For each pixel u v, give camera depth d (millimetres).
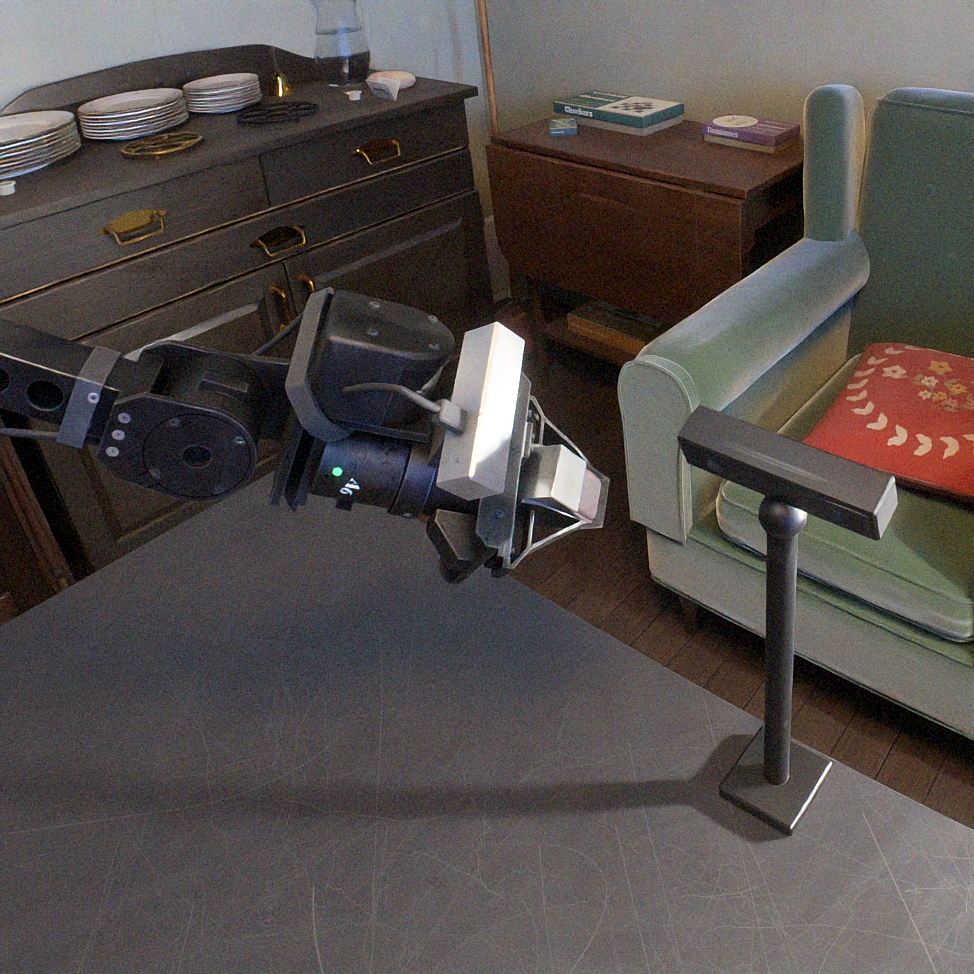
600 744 588
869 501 409
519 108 2511
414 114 1841
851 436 1241
